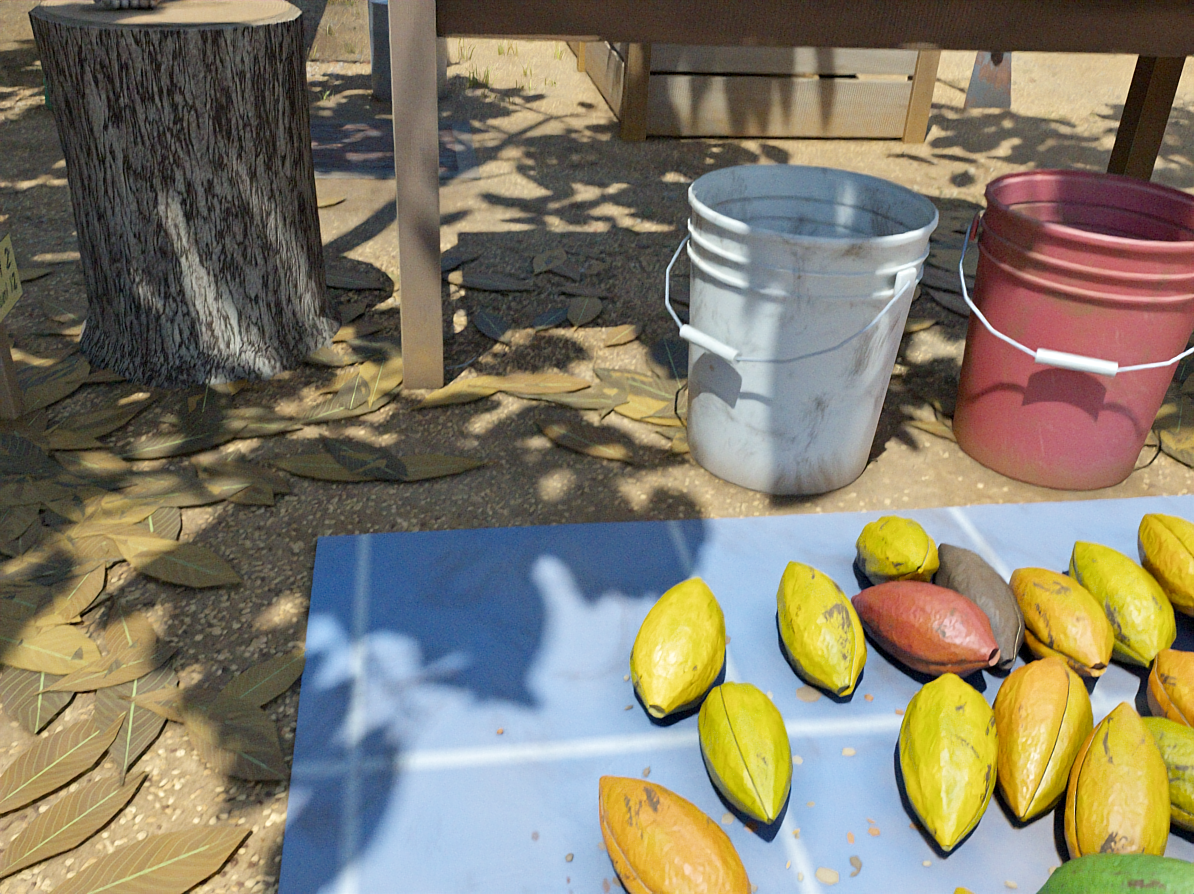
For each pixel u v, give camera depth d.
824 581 1.166
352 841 0.945
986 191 1.472
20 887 0.894
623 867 0.878
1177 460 1.611
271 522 1.357
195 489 1.400
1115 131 3.411
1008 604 1.165
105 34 1.430
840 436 1.433
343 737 1.049
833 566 1.331
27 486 1.386
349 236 2.252
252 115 1.548
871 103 3.091
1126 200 1.570
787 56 2.988
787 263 1.293
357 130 2.945
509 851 0.944
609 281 2.109
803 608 1.142
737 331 1.370
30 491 1.376
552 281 2.094
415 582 1.259
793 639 1.137
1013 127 3.388
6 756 1.012
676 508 1.431
